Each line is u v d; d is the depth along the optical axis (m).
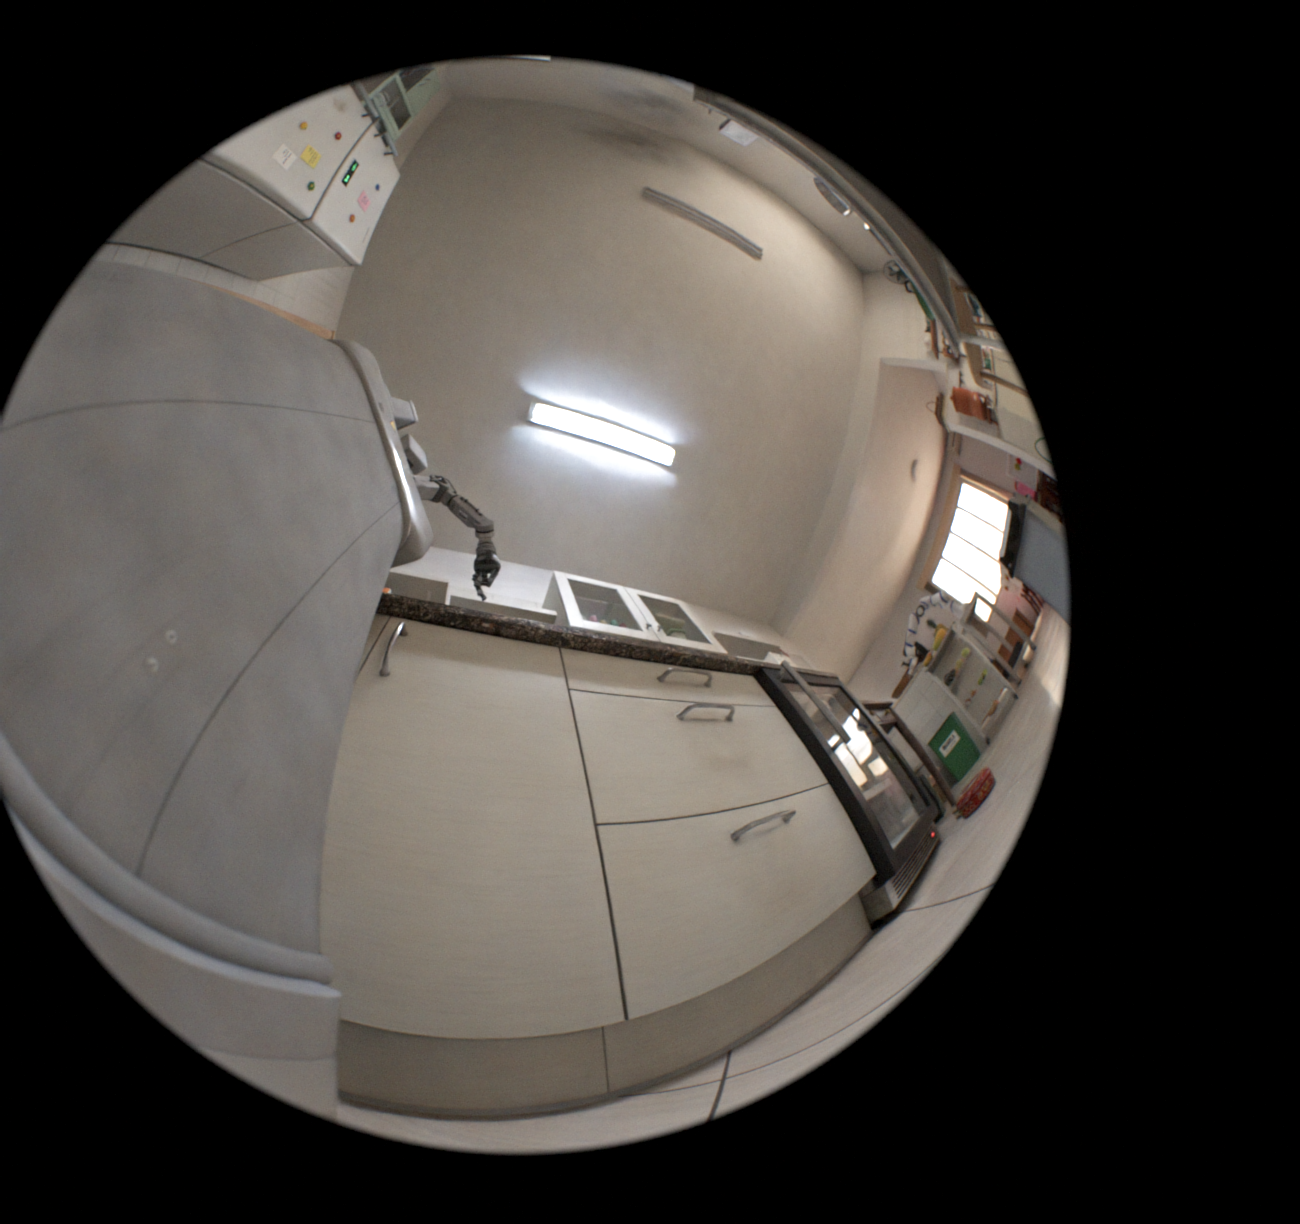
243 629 0.141
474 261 1.507
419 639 0.656
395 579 1.560
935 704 0.992
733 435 2.193
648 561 2.786
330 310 1.491
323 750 0.200
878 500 2.351
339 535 0.275
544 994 0.170
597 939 0.235
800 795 0.446
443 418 2.154
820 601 3.075
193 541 0.111
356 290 1.535
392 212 1.147
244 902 0.070
